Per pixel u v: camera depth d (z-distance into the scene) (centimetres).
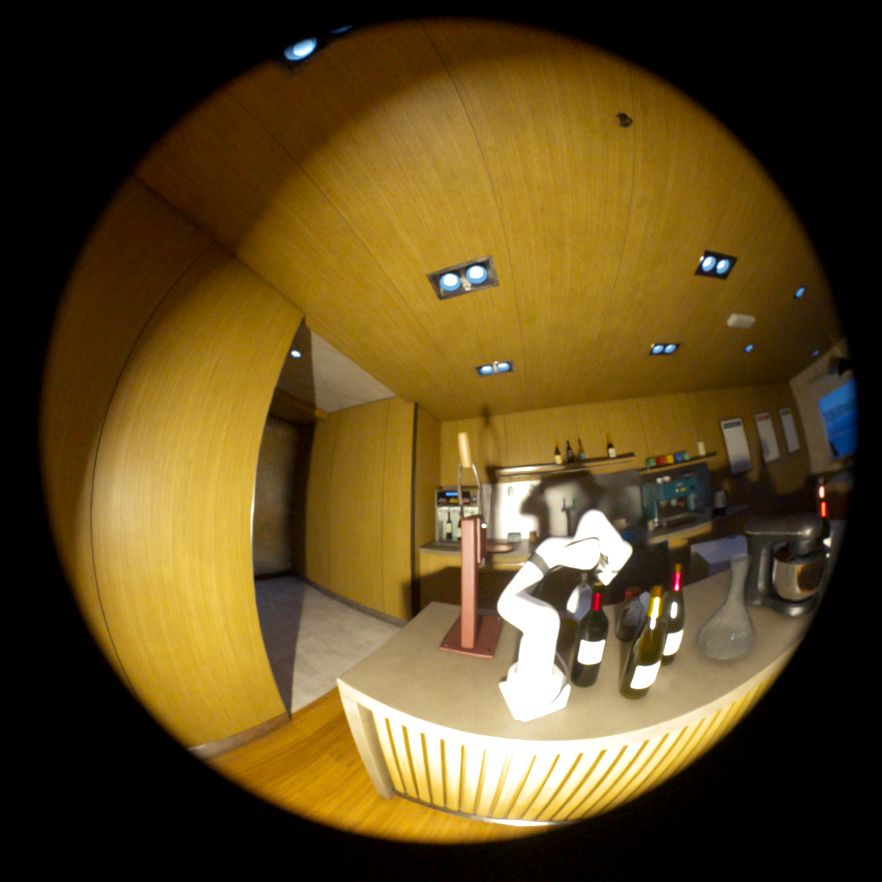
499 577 156.4
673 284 63.8
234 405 64.5
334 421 274.3
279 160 22.7
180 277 30.3
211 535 45.8
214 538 46.7
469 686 30.0
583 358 148.3
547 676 24.2
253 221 41.3
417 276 89.4
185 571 30.3
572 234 60.3
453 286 97.8
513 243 70.4
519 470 211.3
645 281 70.4
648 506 157.4
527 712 17.9
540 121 19.0
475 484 254.0
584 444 218.3
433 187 47.9
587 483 204.3
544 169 36.5
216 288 48.4
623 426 204.0
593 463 183.9
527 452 241.9
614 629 39.3
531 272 84.2
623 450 197.4
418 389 205.7
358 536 207.7
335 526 223.5
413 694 26.9
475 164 38.7
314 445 278.9
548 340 133.0
